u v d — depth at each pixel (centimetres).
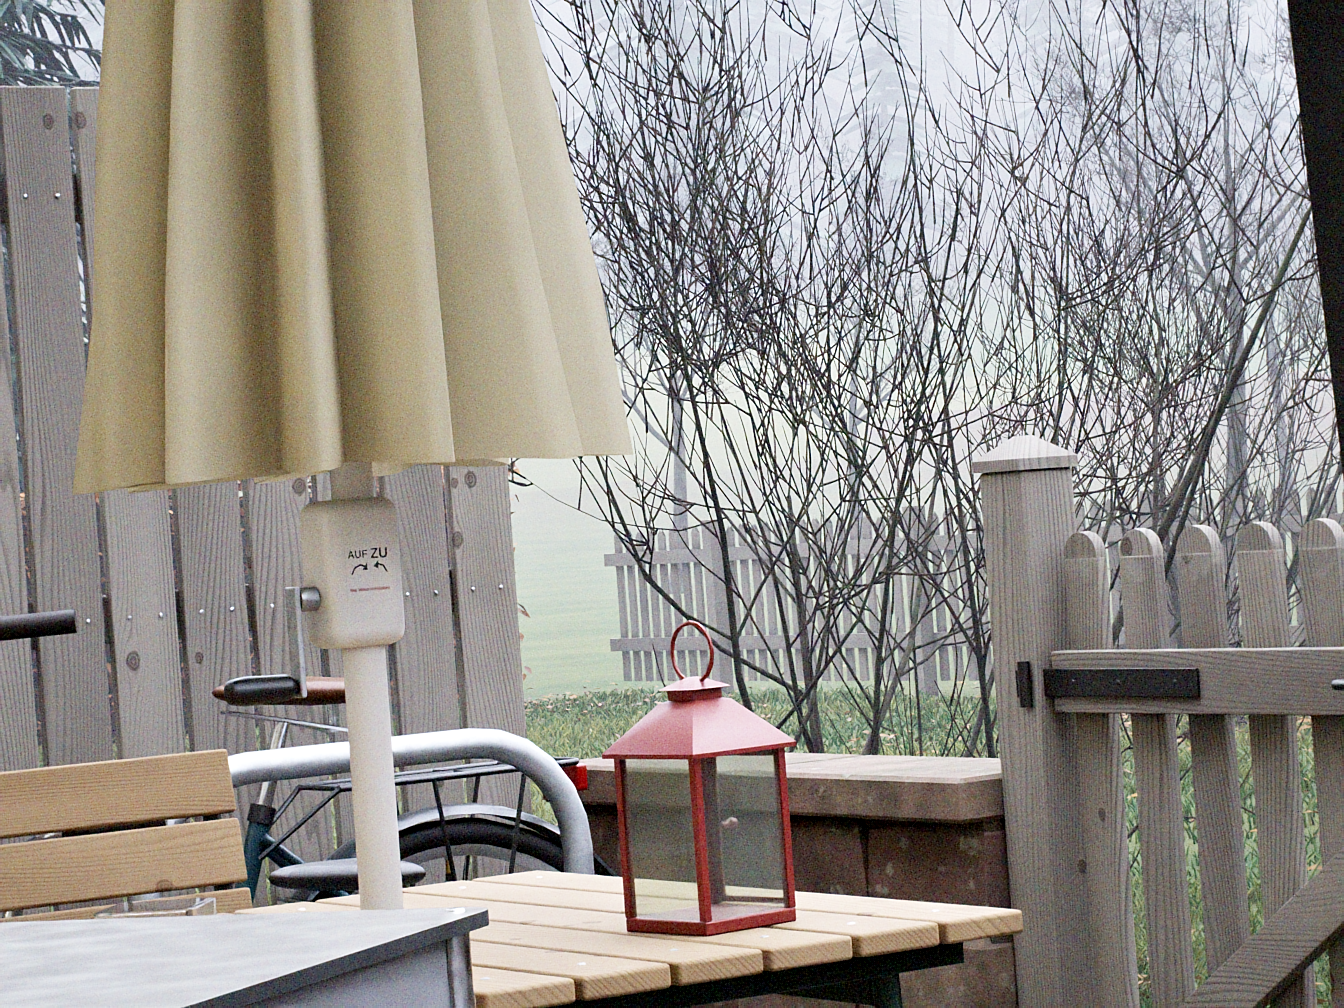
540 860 535.8
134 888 394.4
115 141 315.3
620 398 324.7
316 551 322.6
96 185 315.3
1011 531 484.8
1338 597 441.1
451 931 210.8
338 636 321.2
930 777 492.6
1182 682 460.3
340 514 321.4
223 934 212.7
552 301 322.4
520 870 574.4
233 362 310.8
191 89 309.1
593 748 1757.5
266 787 512.5
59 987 192.5
